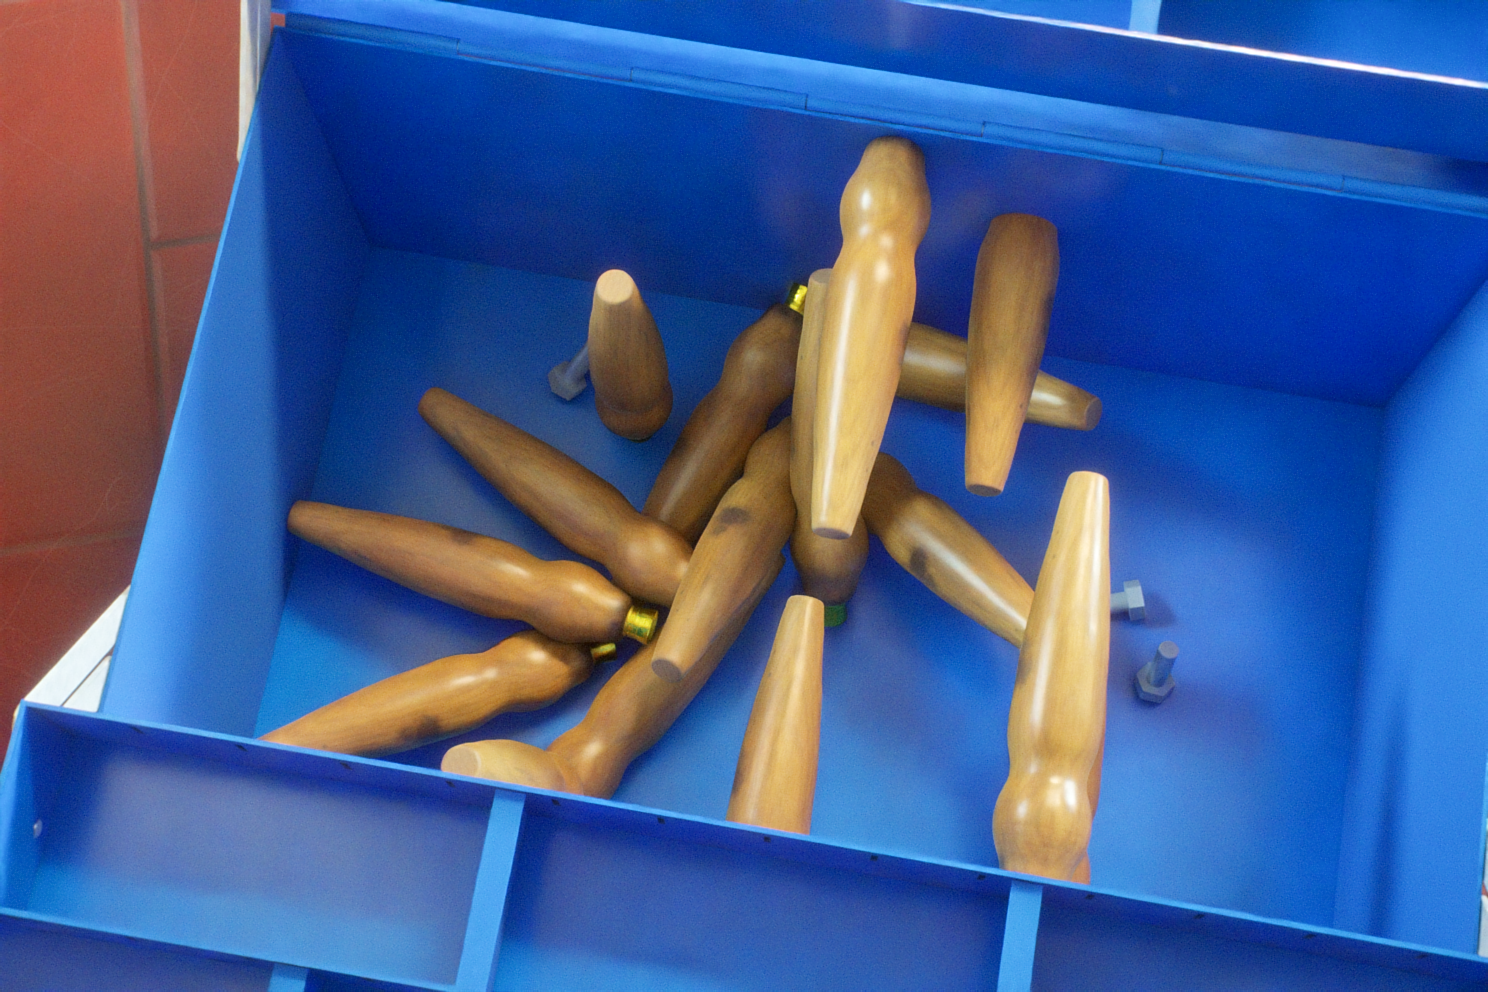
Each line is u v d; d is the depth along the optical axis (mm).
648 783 714
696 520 719
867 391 595
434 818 545
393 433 748
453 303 761
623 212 702
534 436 747
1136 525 737
